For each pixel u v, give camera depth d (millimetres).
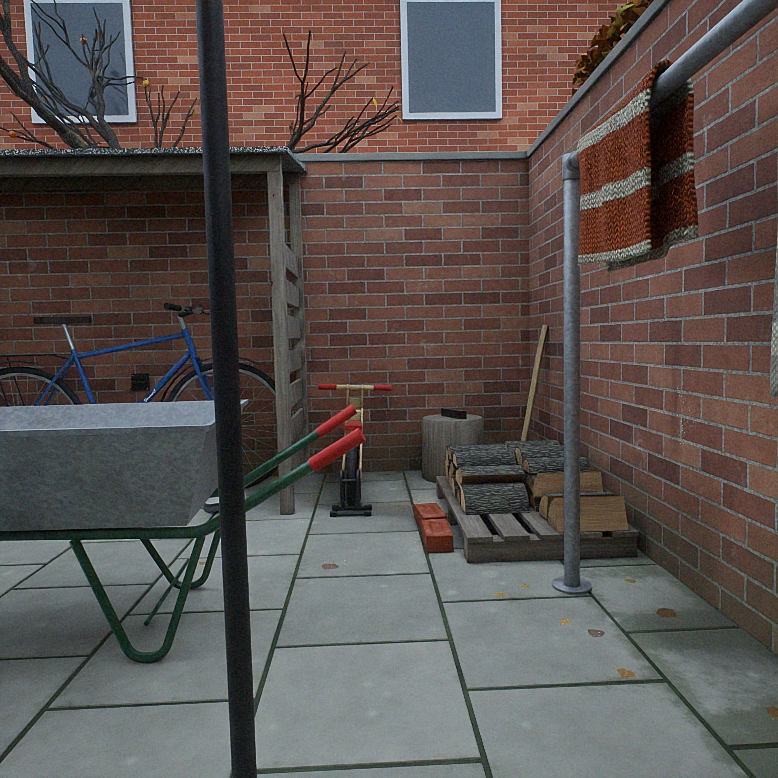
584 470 2502
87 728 1262
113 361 3548
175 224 3501
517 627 1655
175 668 1486
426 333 3608
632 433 2253
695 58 1101
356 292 3572
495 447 2776
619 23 2789
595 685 1379
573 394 1841
